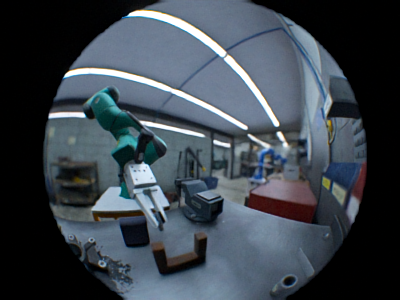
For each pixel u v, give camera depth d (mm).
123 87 1416
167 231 319
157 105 2332
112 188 610
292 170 1253
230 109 2462
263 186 921
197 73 1301
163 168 2879
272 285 90
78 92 925
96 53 405
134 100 1969
